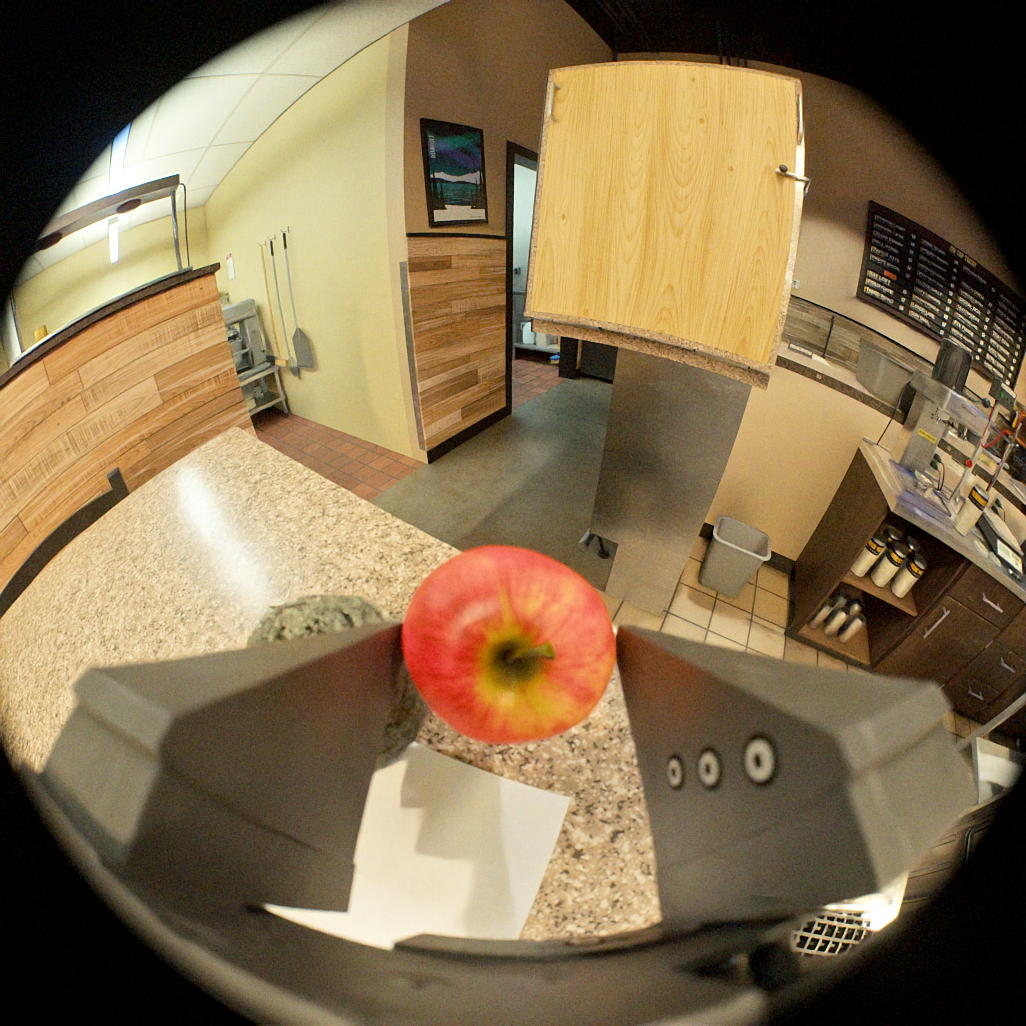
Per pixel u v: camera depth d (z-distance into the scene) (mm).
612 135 556
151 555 235
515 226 3595
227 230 2110
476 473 2278
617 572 1462
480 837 120
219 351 960
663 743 66
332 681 62
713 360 815
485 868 108
